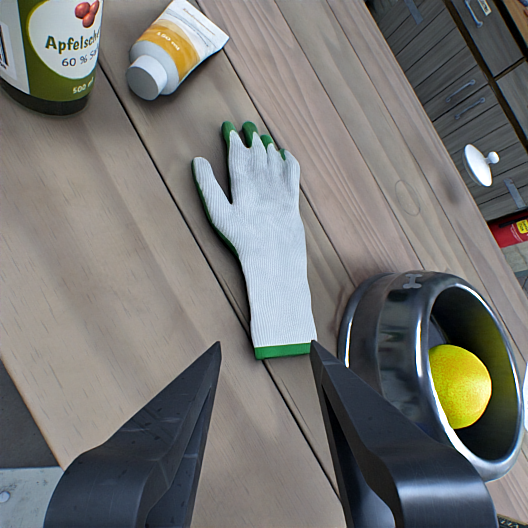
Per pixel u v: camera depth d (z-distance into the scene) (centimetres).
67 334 19.9
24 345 18.6
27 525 66.7
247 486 23.1
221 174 30.4
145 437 8.4
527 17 124.5
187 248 26.2
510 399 33.6
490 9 123.8
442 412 25.4
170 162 27.7
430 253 47.3
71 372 19.4
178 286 24.8
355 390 10.1
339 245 36.5
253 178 29.8
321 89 44.5
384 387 27.1
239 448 23.6
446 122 149.6
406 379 26.2
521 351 54.5
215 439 22.9
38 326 19.2
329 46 49.7
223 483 22.2
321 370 11.9
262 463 24.2
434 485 6.4
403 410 26.1
